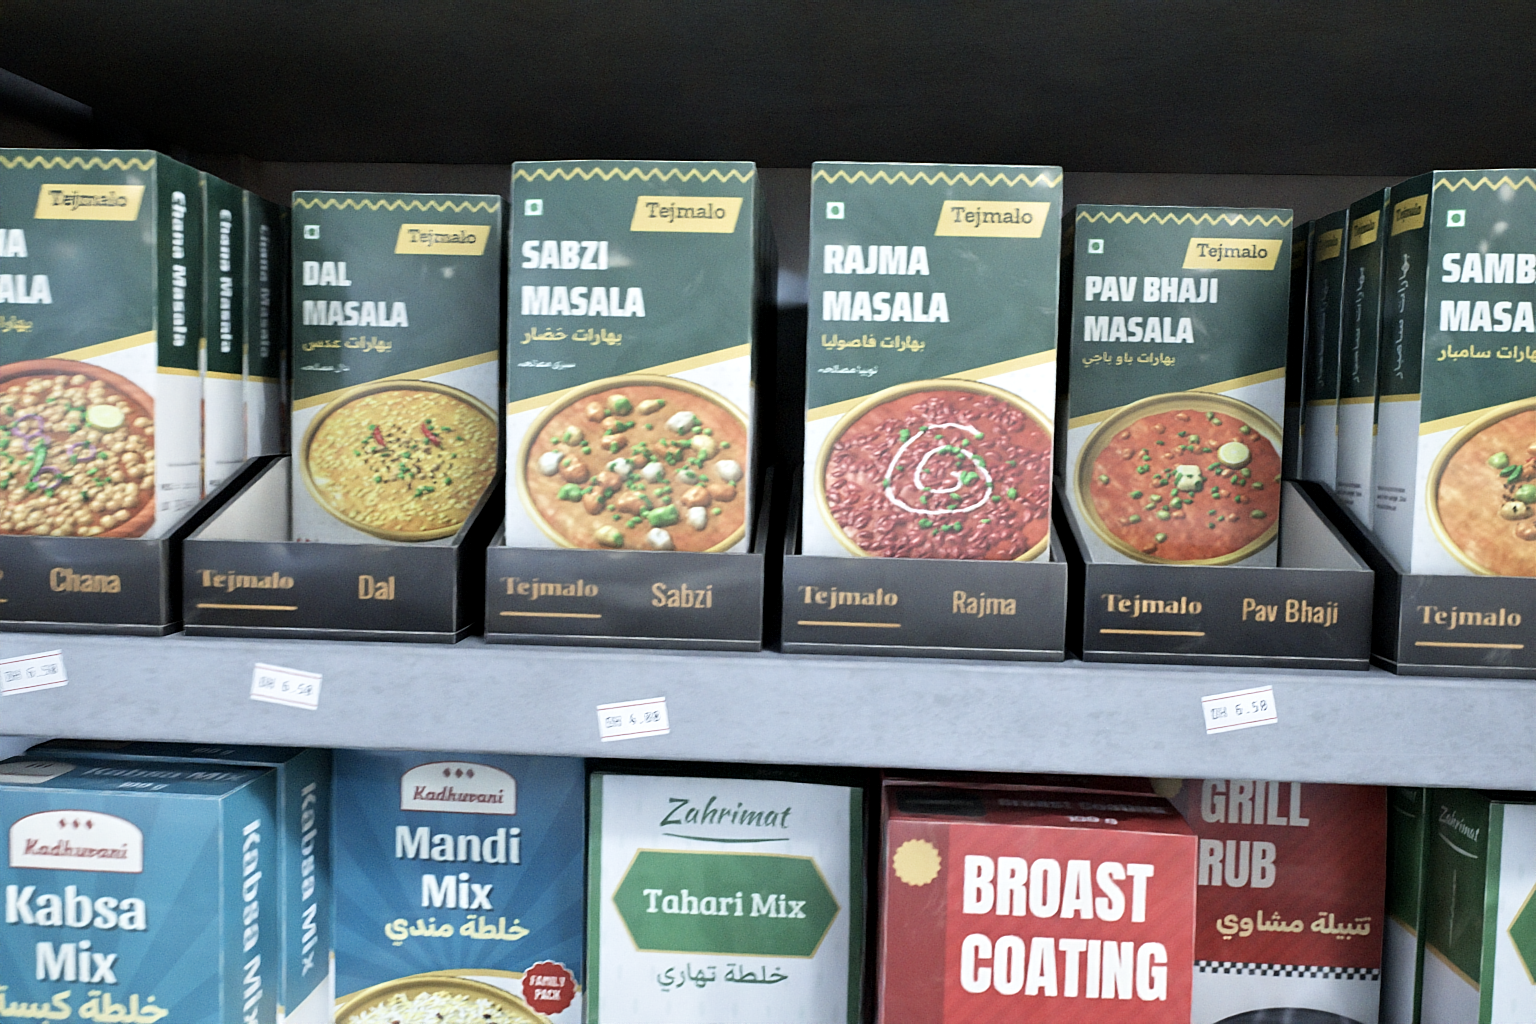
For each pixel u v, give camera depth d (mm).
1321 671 430
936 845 447
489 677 436
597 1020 503
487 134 656
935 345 436
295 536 522
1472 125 591
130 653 442
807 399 440
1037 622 434
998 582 434
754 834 496
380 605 443
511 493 448
